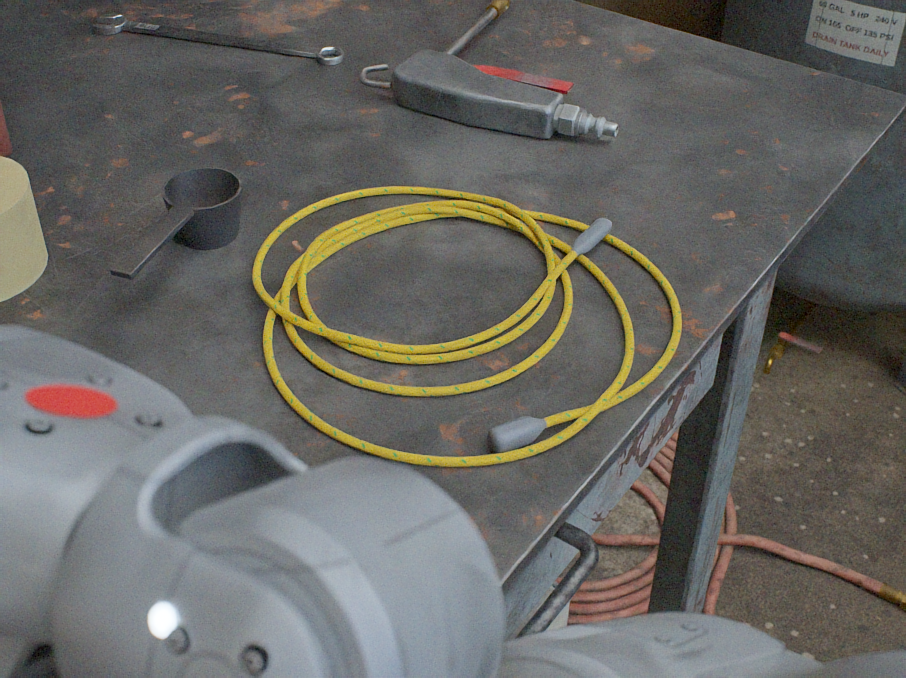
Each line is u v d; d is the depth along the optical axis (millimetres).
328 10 853
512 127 715
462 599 209
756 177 685
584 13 852
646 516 1707
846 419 1864
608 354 564
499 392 543
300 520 196
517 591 660
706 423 950
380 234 639
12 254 584
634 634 306
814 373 1947
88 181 677
